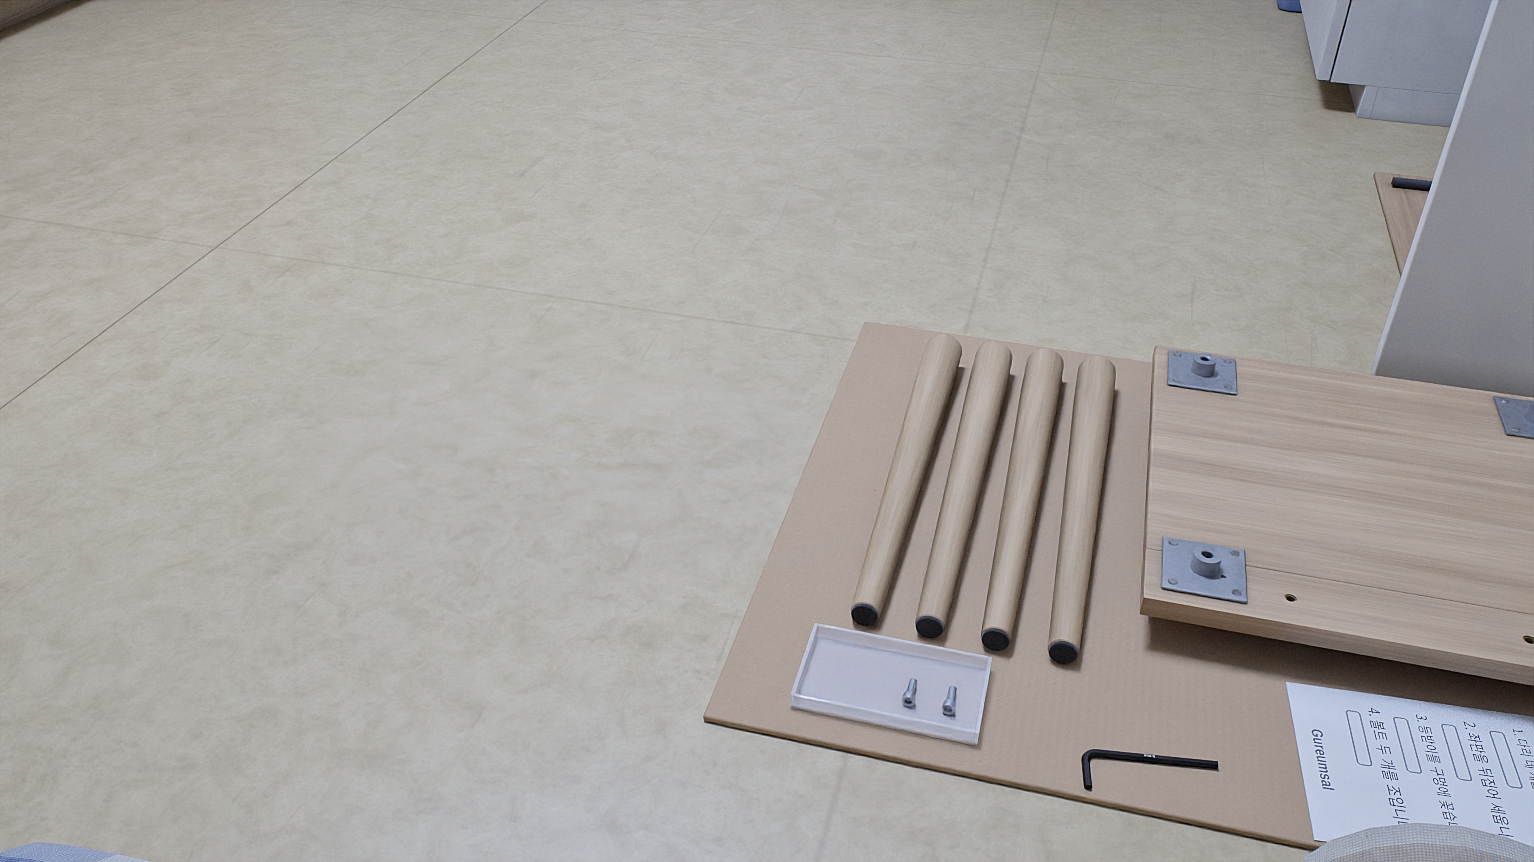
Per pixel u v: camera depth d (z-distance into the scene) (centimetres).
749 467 122.7
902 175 177.2
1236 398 123.5
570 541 113.6
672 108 196.0
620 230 162.7
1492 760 93.9
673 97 199.7
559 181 174.3
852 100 199.5
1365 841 76.7
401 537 113.8
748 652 102.0
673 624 105.3
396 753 94.1
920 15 233.6
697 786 92.0
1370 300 150.4
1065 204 170.3
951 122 192.8
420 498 118.3
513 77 205.8
